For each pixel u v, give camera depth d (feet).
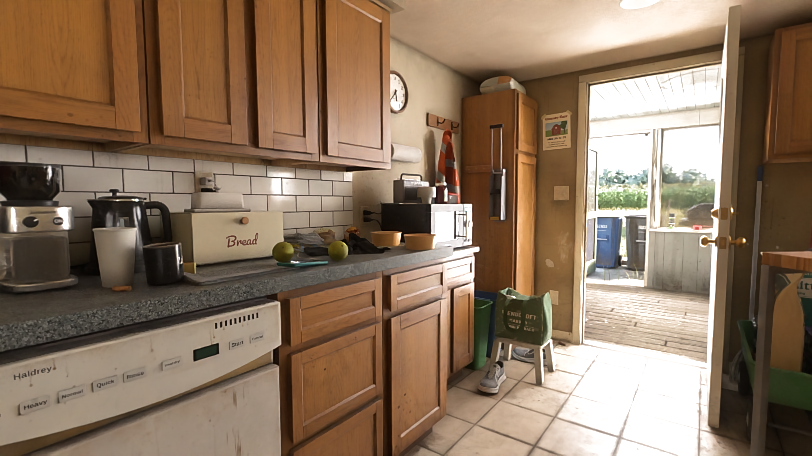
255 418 3.447
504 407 7.172
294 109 4.889
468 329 8.072
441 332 5.927
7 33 2.872
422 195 7.188
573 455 5.807
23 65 2.945
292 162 5.531
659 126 16.570
